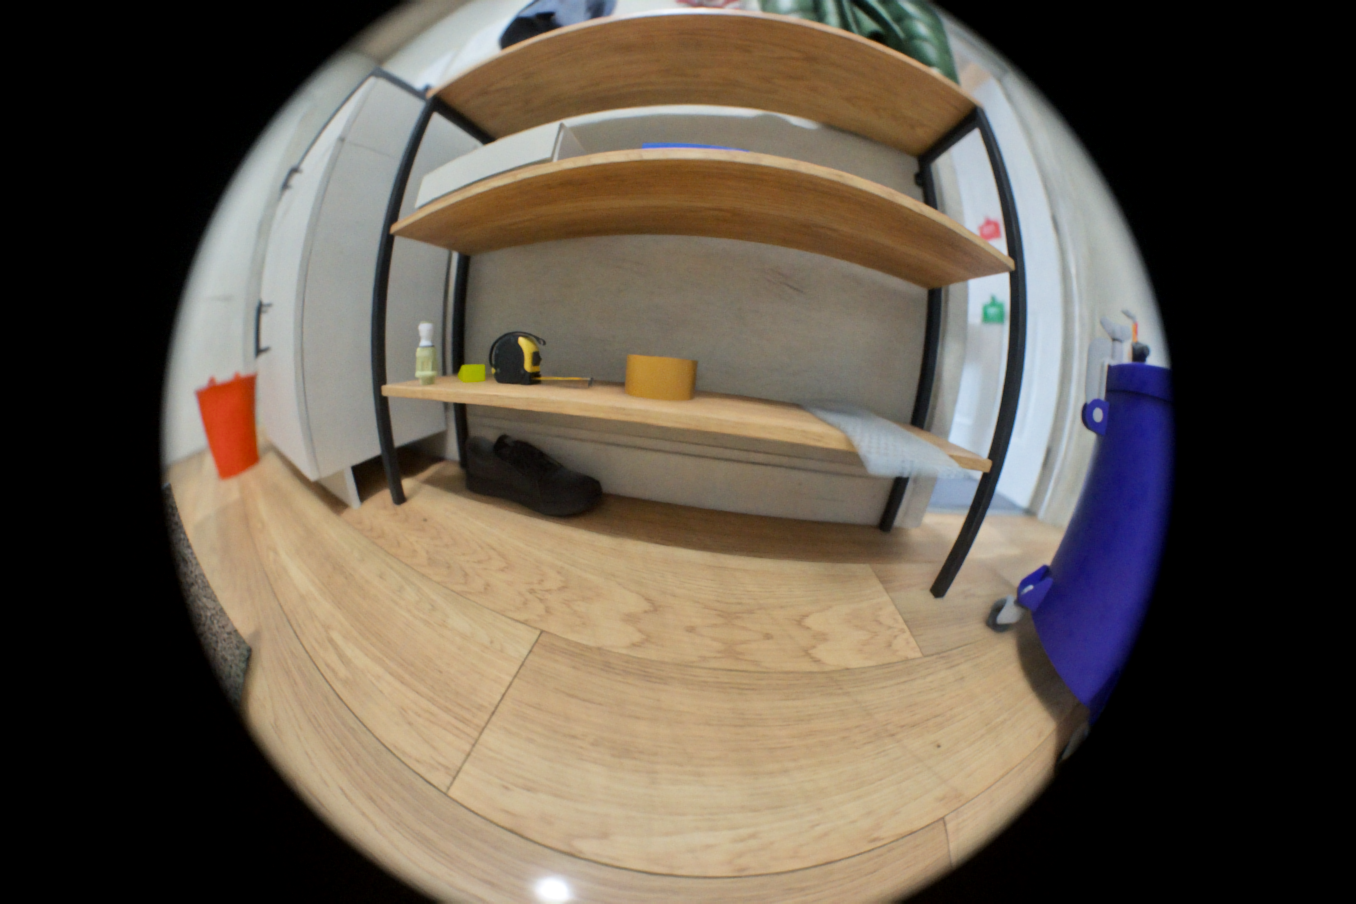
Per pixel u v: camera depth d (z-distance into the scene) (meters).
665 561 0.383
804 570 0.374
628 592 0.320
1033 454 0.502
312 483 0.344
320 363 0.239
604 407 0.283
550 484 0.461
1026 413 0.543
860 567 0.373
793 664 0.227
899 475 0.445
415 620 0.204
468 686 0.163
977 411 0.816
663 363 0.320
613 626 0.269
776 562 0.392
